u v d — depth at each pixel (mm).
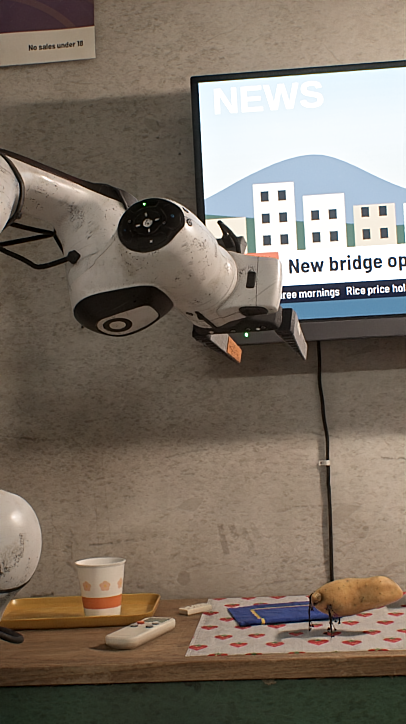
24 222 1764
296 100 1601
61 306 1751
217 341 1298
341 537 1691
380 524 1686
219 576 1704
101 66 1767
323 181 1591
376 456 1693
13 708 1289
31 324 1754
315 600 1350
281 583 1695
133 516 1722
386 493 1688
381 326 1568
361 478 1693
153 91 1757
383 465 1691
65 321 1749
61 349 1747
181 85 1754
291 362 1713
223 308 1134
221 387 1721
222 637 1380
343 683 1256
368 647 1280
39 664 1280
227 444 1715
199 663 1257
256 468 1709
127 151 1756
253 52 1746
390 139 1585
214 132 1609
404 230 1576
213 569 1706
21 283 1759
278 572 1696
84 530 1728
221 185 1604
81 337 1745
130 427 1730
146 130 1755
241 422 1715
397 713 1249
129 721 1276
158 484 1721
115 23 1769
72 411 1740
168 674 1260
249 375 1718
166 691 1274
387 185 1582
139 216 1052
